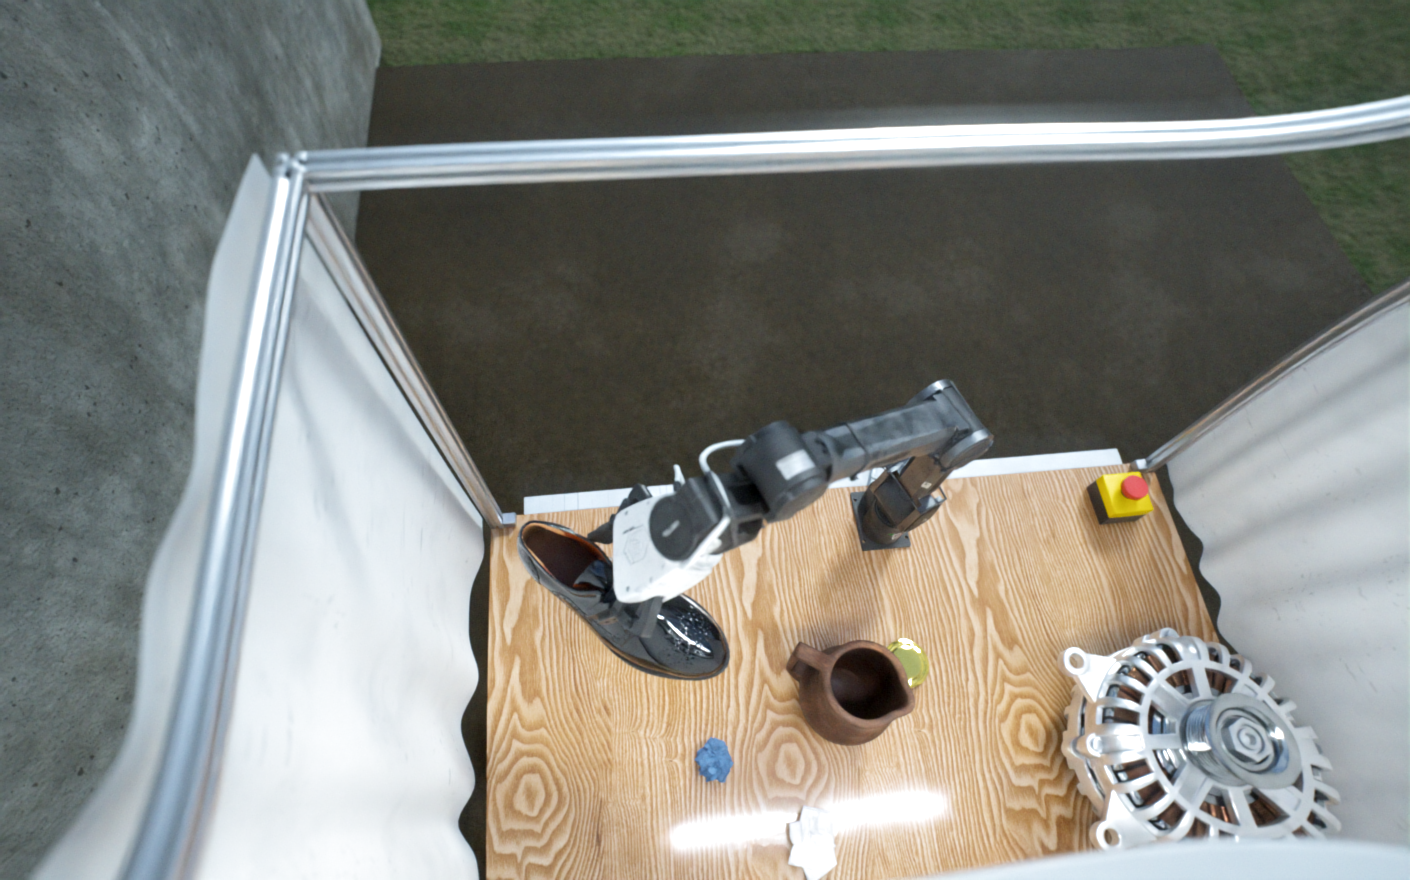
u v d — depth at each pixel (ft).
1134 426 7.180
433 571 3.089
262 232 1.637
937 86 9.141
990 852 3.384
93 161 3.904
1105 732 3.095
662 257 7.748
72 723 3.499
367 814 2.232
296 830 1.785
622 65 8.975
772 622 3.786
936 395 2.716
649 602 2.514
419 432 2.962
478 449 6.679
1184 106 9.275
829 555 3.959
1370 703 3.219
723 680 3.649
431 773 2.756
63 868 1.150
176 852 1.126
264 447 1.461
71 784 3.513
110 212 3.960
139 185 4.205
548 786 3.403
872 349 7.396
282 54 6.188
